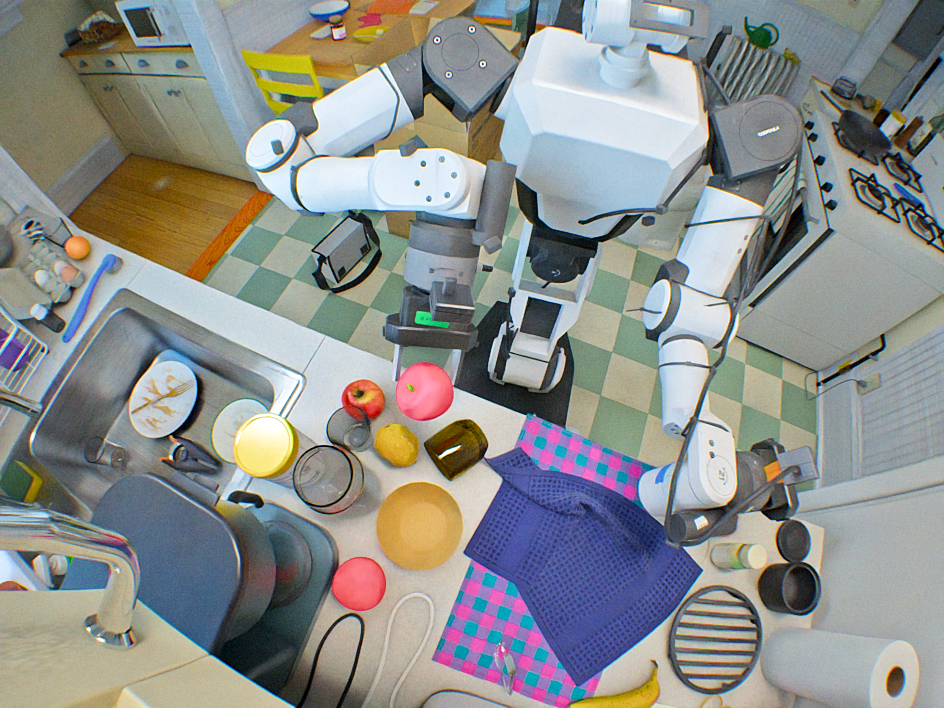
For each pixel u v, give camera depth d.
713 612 0.539
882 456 1.214
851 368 1.522
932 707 0.280
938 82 1.139
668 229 1.959
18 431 0.631
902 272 1.097
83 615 0.102
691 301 0.530
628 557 0.584
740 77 2.401
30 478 0.562
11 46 1.306
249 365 0.719
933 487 0.450
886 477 0.550
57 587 0.447
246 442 0.525
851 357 1.566
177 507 0.317
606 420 1.641
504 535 0.604
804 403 1.694
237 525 0.360
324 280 1.816
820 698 0.381
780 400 1.699
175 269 1.931
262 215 2.102
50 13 1.411
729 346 1.818
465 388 1.506
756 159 0.428
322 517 0.610
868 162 1.209
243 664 0.370
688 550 0.599
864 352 1.498
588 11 0.359
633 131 0.432
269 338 0.748
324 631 0.535
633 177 0.481
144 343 0.873
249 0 1.388
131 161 2.374
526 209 0.656
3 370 0.667
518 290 0.863
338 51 1.545
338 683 0.502
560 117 0.441
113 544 0.096
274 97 1.750
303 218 2.091
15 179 0.869
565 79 0.428
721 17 2.246
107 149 2.220
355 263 1.929
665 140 0.429
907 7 1.415
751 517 0.621
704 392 0.468
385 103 0.476
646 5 0.326
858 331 1.415
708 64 0.458
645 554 0.588
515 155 0.520
